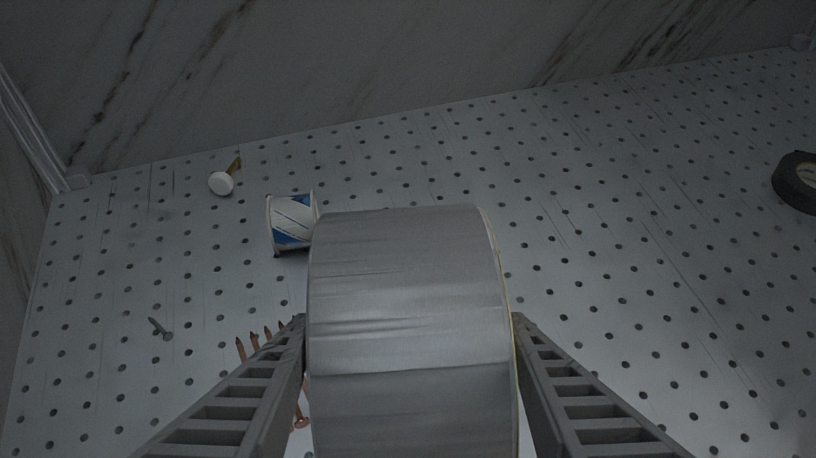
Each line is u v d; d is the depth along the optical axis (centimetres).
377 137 57.1
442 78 58.2
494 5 53.5
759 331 39.9
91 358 40.3
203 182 53.3
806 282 42.7
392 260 16.8
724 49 65.9
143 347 40.9
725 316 41.0
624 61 63.1
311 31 50.4
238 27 48.2
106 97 49.2
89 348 41.0
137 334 41.7
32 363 40.0
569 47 59.6
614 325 40.9
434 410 15.2
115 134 52.2
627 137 55.9
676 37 62.5
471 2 52.6
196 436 11.5
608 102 60.1
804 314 40.6
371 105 58.2
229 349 40.6
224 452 10.7
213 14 46.7
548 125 57.6
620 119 58.0
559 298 42.8
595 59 61.8
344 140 56.9
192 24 46.8
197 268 46.0
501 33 56.1
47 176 51.1
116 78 48.2
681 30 61.9
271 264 46.1
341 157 55.1
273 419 12.2
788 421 35.0
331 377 15.2
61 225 50.0
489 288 16.0
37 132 48.2
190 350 40.9
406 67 56.0
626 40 60.9
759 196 49.6
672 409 36.2
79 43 45.0
